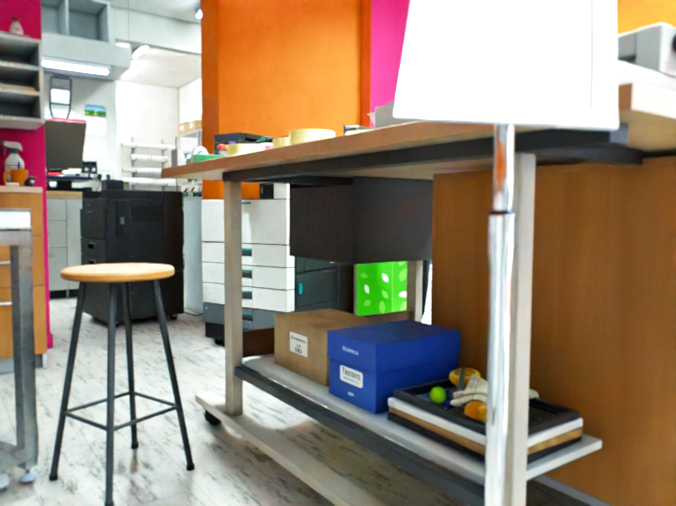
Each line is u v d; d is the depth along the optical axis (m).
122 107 9.222
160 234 3.973
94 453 1.842
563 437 1.176
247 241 3.104
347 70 4.077
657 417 1.171
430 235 2.236
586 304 1.290
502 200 0.640
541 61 0.588
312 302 3.179
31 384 1.620
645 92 0.722
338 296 3.412
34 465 1.638
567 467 1.344
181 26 6.287
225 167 1.694
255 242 3.073
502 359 0.650
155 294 1.670
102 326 3.871
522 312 0.941
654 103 0.736
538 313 1.395
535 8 0.616
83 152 5.459
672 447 1.148
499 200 0.641
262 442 1.674
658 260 1.158
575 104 0.562
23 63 2.814
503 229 0.638
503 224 0.637
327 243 2.151
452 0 0.637
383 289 3.191
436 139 1.000
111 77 5.771
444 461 1.140
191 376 2.708
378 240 2.085
